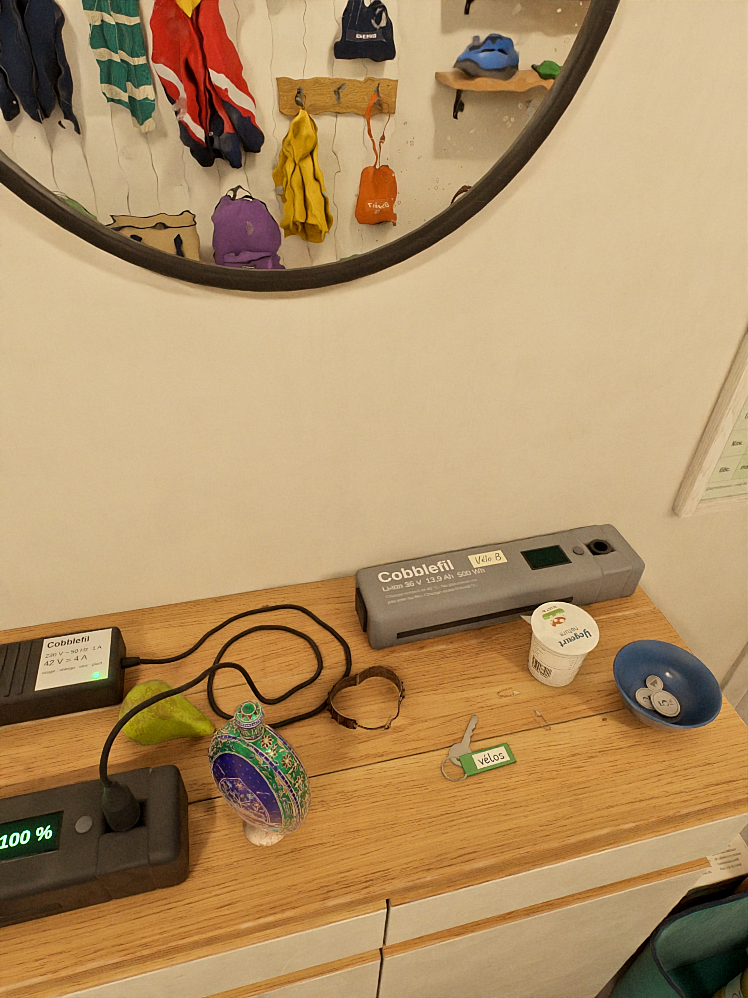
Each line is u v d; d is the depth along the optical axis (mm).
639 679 722
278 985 673
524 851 588
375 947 666
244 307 597
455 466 782
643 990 1075
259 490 734
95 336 581
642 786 638
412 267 612
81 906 532
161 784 564
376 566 781
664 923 1056
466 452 773
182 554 766
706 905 1075
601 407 779
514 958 831
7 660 677
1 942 521
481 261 625
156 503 711
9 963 511
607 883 722
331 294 609
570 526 904
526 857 591
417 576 769
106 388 614
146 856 518
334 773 640
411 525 827
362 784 632
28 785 622
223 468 703
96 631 709
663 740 678
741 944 1280
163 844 525
